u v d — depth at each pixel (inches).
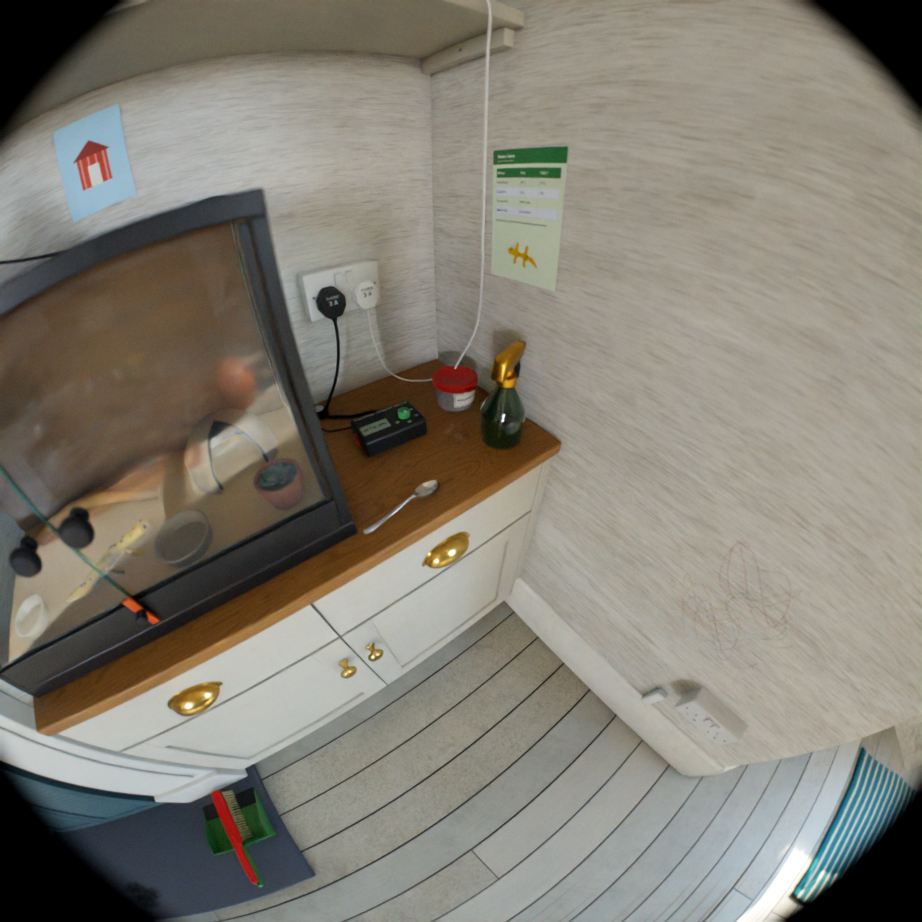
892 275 6.26
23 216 7.42
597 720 33.12
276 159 15.90
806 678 13.72
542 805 26.33
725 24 5.45
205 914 10.75
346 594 18.66
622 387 18.74
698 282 12.85
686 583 20.12
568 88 12.11
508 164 17.28
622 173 12.91
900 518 8.35
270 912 13.99
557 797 26.88
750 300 11.36
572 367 21.11
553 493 28.19
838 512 10.93
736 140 8.47
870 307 7.46
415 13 9.67
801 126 6.23
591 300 17.84
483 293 24.57
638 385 17.83
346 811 25.14
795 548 13.22
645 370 17.09
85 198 9.82
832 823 14.70
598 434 21.70
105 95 6.96
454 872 20.85
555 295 19.63
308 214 19.29
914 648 7.60
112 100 7.48
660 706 27.26
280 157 15.96
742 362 12.76
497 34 11.76
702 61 7.28
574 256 17.33
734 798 23.05
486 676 37.64
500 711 34.48
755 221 9.69
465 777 28.89
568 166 14.73
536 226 18.17
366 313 26.45
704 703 20.64
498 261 21.84
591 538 26.53
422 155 21.22
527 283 20.81
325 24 9.52
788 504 13.02
